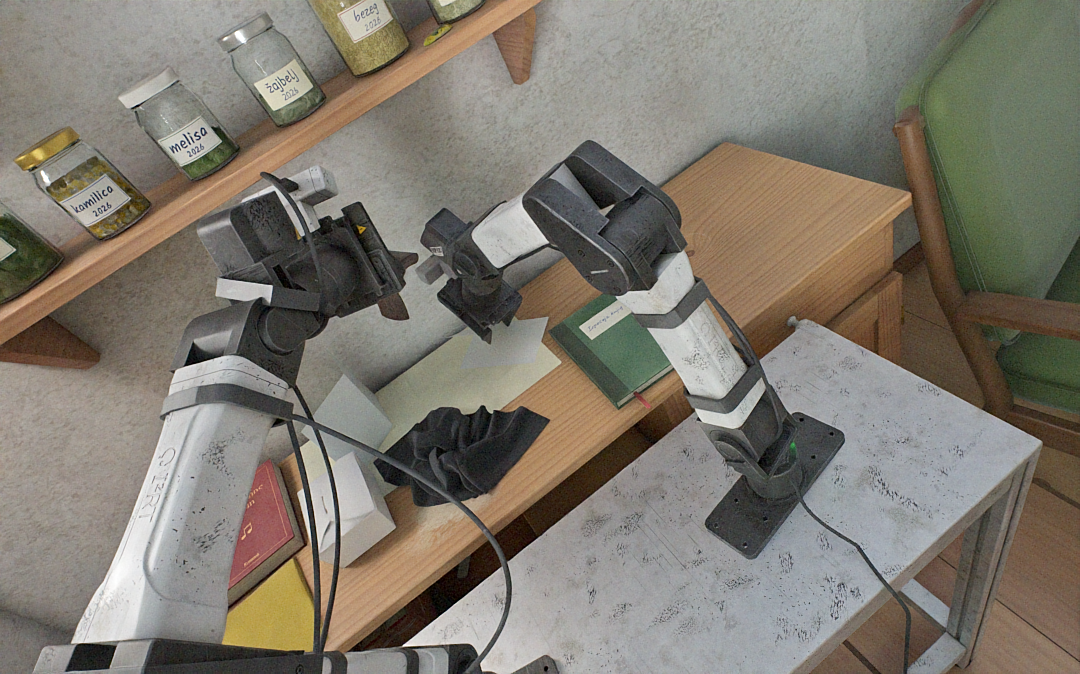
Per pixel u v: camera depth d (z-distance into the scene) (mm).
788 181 1018
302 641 746
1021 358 1047
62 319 790
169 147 662
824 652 601
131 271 803
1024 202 955
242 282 450
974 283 979
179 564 342
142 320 838
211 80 748
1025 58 920
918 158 857
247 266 459
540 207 511
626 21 983
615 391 820
